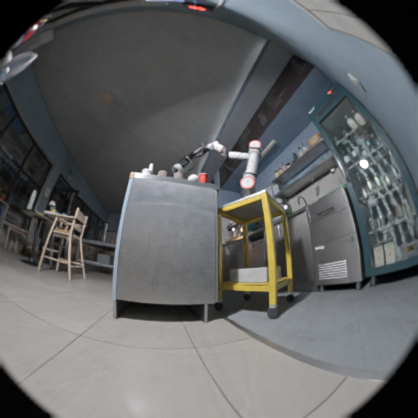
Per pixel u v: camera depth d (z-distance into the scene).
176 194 0.939
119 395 0.119
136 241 0.772
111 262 3.355
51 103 1.740
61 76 1.274
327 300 0.708
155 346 0.399
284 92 1.576
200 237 0.882
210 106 2.695
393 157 0.427
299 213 1.425
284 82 1.525
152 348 0.381
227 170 3.698
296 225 1.452
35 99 1.253
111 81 1.872
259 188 3.296
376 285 0.508
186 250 0.832
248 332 0.533
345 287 0.846
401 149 0.270
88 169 4.505
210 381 0.221
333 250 0.947
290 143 2.306
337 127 1.083
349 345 0.178
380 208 0.769
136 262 0.733
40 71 0.835
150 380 0.203
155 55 1.560
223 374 0.249
